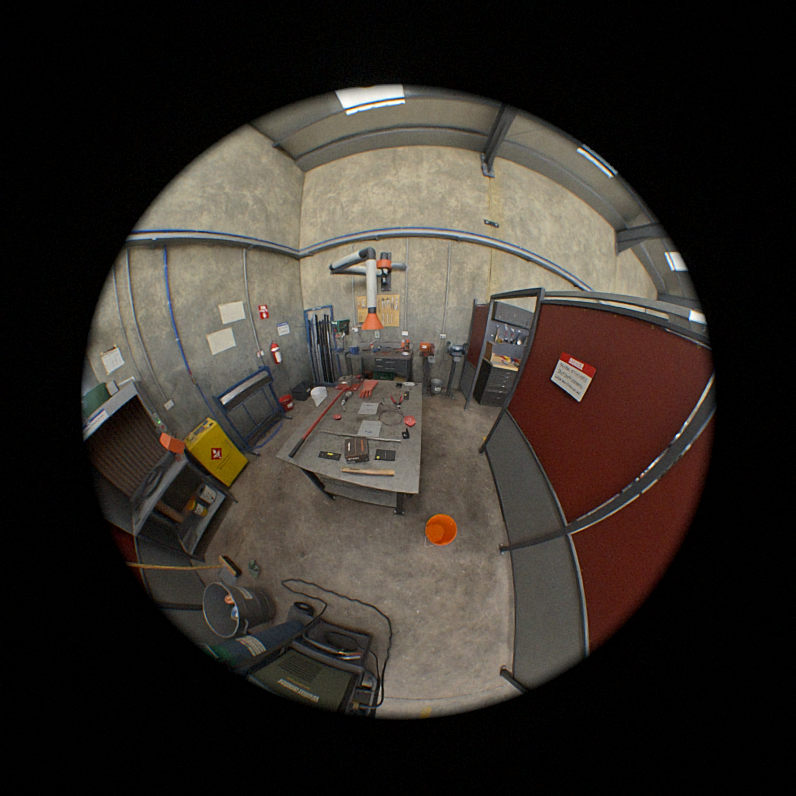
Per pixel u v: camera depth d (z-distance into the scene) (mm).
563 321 544
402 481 684
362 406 1222
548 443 708
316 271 2131
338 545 888
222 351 1134
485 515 1104
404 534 1026
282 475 1395
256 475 1294
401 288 2279
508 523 858
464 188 795
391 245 1794
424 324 2625
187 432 669
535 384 908
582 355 442
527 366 1008
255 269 1157
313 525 1001
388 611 429
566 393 589
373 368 3337
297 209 1068
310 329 2858
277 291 1794
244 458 1323
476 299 2099
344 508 1205
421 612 416
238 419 1534
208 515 498
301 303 2520
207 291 599
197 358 768
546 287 1576
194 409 791
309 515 1077
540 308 741
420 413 1159
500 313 2006
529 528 610
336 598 473
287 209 895
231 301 1025
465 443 1965
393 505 1064
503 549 735
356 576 673
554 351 678
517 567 494
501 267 1675
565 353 569
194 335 648
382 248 1841
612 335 215
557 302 543
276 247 1198
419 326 2662
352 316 2693
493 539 878
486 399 2696
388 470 697
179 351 492
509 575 535
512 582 467
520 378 1116
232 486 1042
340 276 2207
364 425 1028
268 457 1568
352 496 1110
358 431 977
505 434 1295
